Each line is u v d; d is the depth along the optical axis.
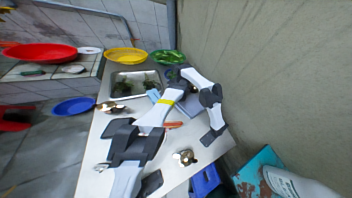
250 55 0.376
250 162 0.325
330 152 0.240
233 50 0.450
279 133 0.346
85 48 1.093
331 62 0.206
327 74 0.215
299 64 0.253
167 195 0.752
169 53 0.881
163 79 0.765
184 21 0.933
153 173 0.389
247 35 0.368
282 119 0.325
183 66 0.460
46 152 0.724
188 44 0.987
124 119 0.450
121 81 0.624
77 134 0.839
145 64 0.823
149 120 0.241
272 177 0.279
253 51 0.361
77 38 1.022
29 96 0.848
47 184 0.636
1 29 0.793
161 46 1.477
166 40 1.424
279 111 0.328
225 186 0.889
